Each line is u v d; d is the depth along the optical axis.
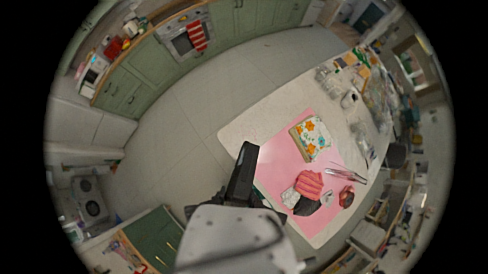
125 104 0.809
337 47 1.547
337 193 0.476
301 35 1.503
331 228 0.453
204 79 1.310
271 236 0.073
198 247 0.051
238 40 1.314
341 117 0.520
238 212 0.107
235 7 0.686
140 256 0.281
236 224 0.084
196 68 1.326
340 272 0.720
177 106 1.261
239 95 1.300
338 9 0.873
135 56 0.517
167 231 0.743
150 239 0.501
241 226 0.082
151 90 1.030
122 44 0.346
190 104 1.269
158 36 0.536
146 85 0.908
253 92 1.310
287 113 0.506
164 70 0.960
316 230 0.450
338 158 0.495
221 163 1.216
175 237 0.765
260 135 0.491
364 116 0.535
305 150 0.479
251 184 0.186
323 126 0.478
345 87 0.547
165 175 1.169
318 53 1.460
